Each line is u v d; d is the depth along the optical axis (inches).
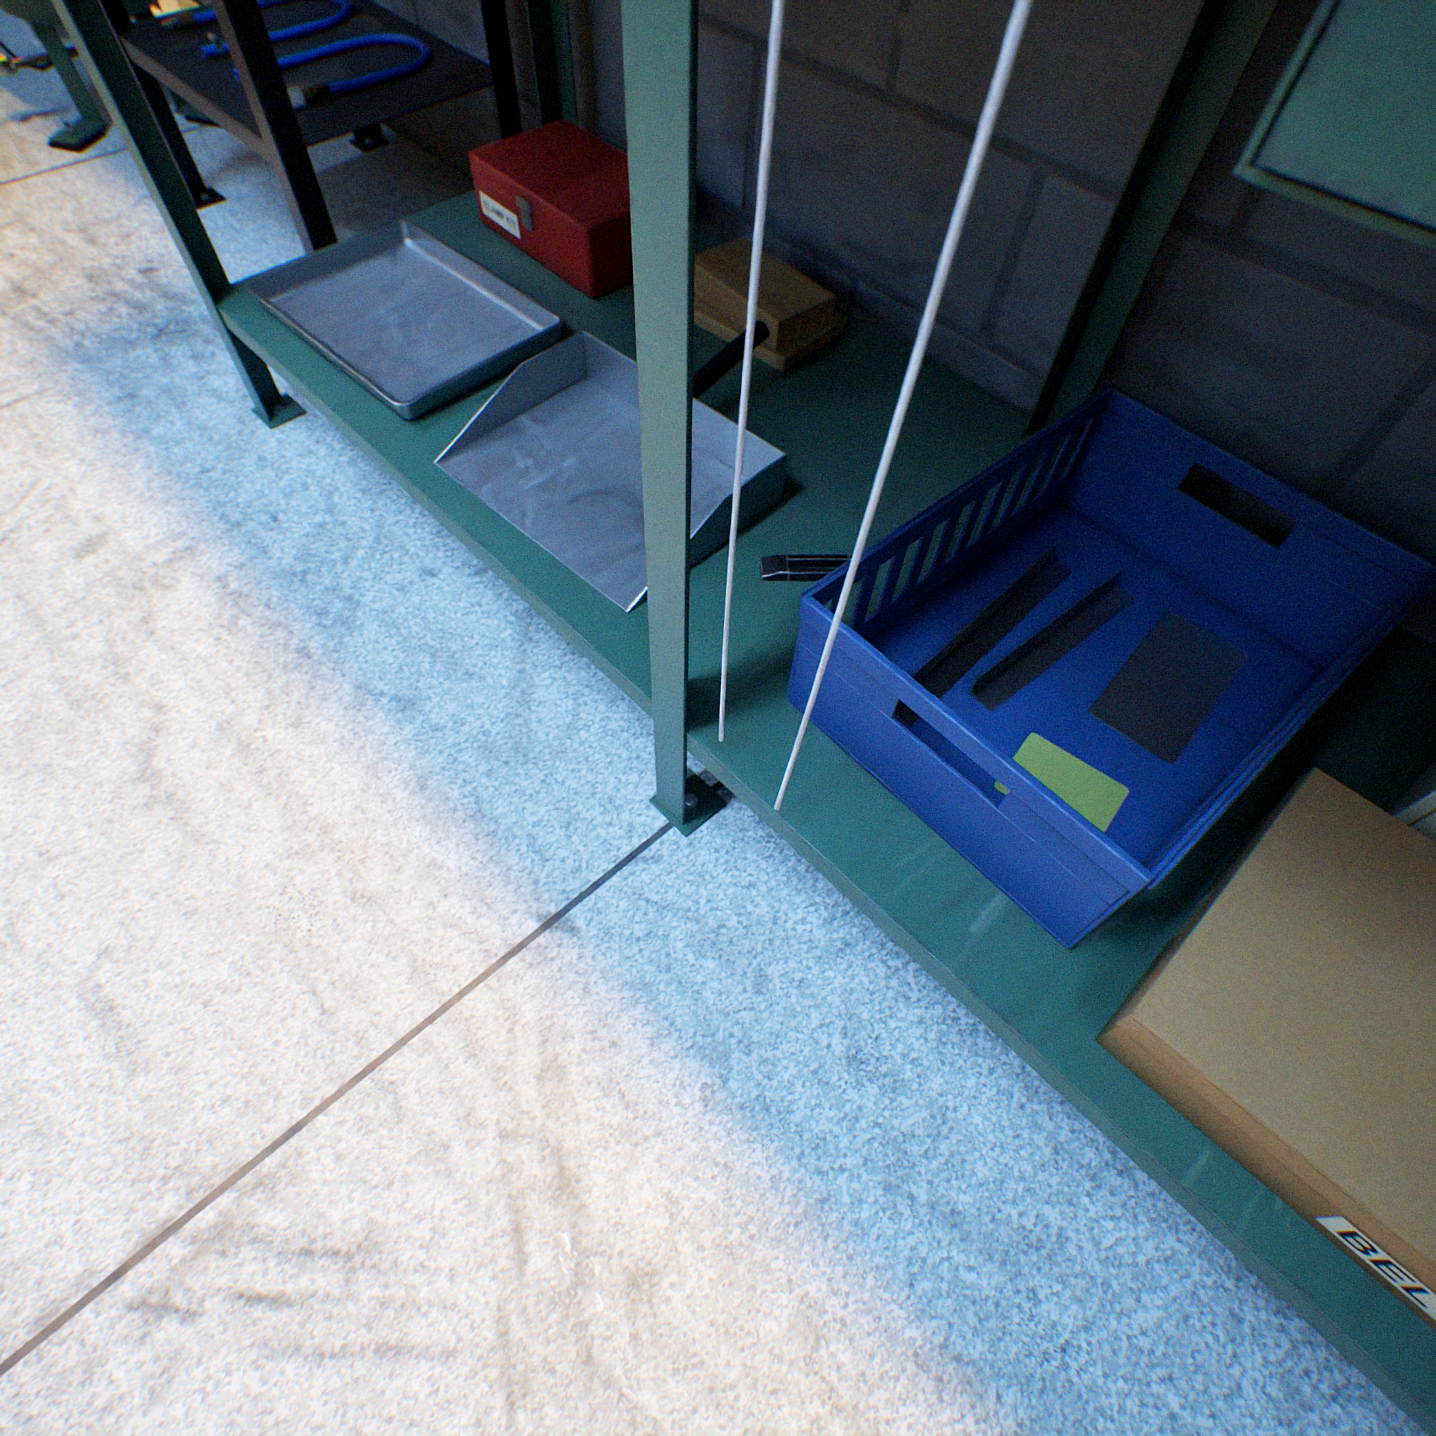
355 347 40.64
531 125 55.51
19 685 38.36
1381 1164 19.57
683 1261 26.74
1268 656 31.02
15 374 50.59
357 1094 29.25
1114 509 33.72
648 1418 24.64
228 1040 30.15
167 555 42.83
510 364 39.66
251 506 44.82
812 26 37.54
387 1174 27.94
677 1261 26.73
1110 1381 25.29
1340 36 7.98
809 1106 29.27
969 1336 25.80
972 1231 27.29
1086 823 21.33
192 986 31.17
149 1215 27.23
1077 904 23.47
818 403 38.96
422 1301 26.08
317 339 39.18
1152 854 25.97
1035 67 32.06
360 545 43.37
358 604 41.23
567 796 35.70
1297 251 29.39
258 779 35.91
